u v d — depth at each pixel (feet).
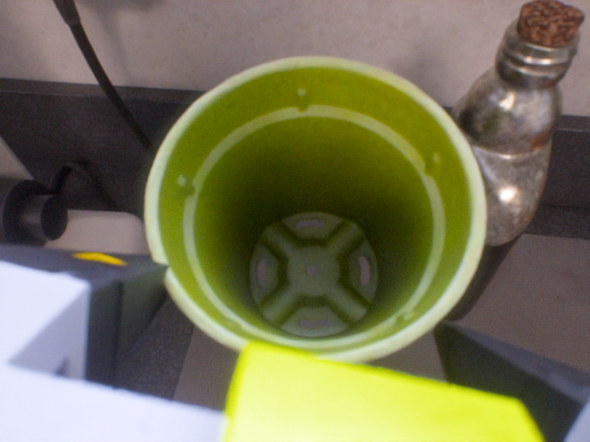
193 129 0.440
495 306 1.002
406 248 0.522
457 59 0.936
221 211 0.532
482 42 0.896
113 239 0.974
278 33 0.958
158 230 0.392
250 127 0.493
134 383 0.948
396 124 0.466
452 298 0.352
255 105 0.476
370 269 0.644
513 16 0.843
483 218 0.375
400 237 0.544
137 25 1.000
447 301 0.352
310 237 0.670
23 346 0.168
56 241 0.977
